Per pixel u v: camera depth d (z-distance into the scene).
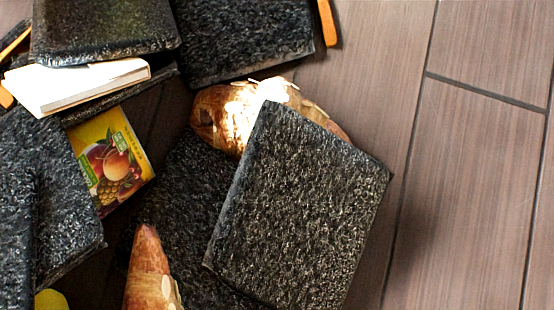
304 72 0.697
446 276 0.646
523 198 0.664
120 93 0.602
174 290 0.607
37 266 0.526
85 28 0.620
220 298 0.629
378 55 0.701
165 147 0.677
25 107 0.576
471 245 0.653
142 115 0.686
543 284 0.644
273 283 0.614
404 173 0.671
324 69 0.698
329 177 0.613
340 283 0.622
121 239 0.647
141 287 0.568
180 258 0.638
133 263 0.575
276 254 0.612
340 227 0.618
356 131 0.681
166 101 0.689
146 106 0.688
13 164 0.559
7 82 0.585
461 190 0.666
